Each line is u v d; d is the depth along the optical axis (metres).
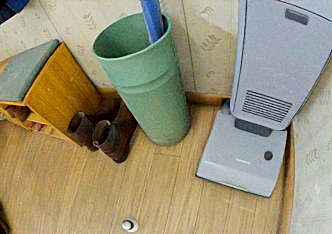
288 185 0.540
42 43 0.642
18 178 0.787
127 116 0.799
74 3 0.454
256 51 0.293
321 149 0.373
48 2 0.437
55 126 0.640
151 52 0.364
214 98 0.771
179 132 0.695
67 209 0.665
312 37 0.202
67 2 0.447
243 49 0.307
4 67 0.673
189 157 0.716
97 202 0.672
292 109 0.370
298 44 0.230
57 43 0.582
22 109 0.665
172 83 0.483
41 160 0.826
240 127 0.629
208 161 0.623
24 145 0.910
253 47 0.289
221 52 0.562
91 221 0.628
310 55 0.232
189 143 0.746
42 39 0.618
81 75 0.769
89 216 0.641
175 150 0.741
